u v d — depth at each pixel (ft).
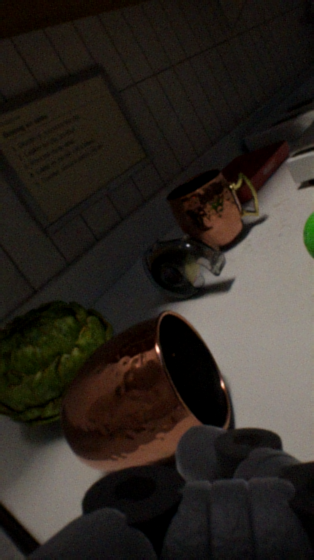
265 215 1.826
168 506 0.246
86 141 2.125
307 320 1.036
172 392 0.701
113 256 2.086
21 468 1.100
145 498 0.258
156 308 1.559
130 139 2.352
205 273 1.611
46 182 1.920
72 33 2.203
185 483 0.273
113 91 2.290
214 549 0.230
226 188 1.647
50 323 1.165
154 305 1.593
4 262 1.743
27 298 1.791
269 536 0.228
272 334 1.060
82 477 0.950
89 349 1.132
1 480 1.098
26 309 1.714
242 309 1.241
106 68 2.340
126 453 0.735
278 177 2.220
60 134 2.017
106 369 0.774
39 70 2.017
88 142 2.133
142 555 0.220
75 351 1.126
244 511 0.241
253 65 3.593
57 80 2.085
